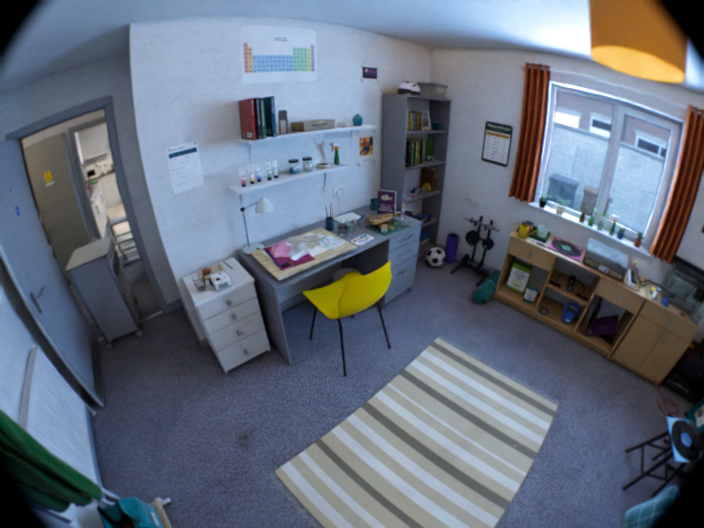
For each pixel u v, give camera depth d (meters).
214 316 1.663
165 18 1.013
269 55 1.560
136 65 1.053
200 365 1.962
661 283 1.494
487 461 1.299
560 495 0.979
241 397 1.752
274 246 1.878
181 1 0.873
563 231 2.206
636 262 1.638
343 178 2.451
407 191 3.054
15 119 0.902
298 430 1.565
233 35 1.339
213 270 1.832
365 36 1.946
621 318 1.851
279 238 2.164
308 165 1.994
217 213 1.814
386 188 2.738
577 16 0.788
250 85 1.584
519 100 2.068
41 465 0.326
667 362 1.259
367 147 2.488
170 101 1.297
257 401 1.735
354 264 2.664
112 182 5.335
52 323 1.170
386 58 2.186
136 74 1.080
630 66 0.389
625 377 1.568
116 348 1.989
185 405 1.635
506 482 1.154
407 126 2.442
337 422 1.623
